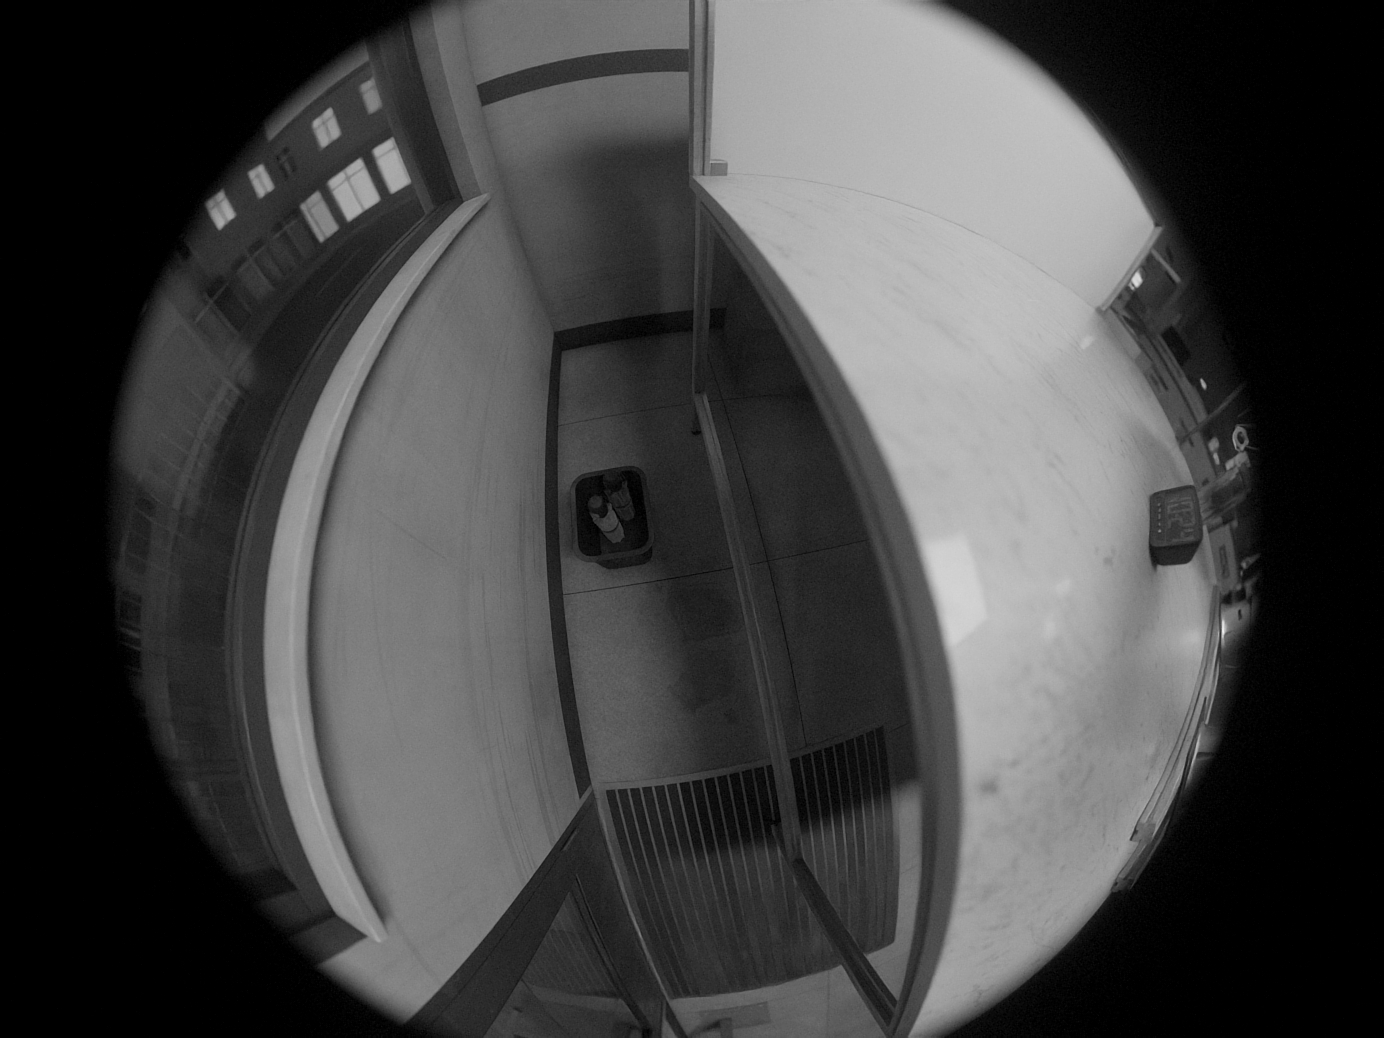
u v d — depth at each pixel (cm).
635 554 75.1
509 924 19.4
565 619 87.9
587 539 84.4
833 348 19.2
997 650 12.2
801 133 29.1
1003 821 8.2
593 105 40.3
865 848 60.2
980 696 11.4
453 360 45.7
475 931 14.0
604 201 70.9
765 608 89.0
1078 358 24.5
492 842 28.0
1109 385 23.8
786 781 54.7
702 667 83.5
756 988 35.2
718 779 72.1
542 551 81.1
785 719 77.9
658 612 88.8
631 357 122.9
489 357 60.0
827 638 85.5
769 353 95.9
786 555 94.3
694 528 97.4
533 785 45.3
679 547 95.4
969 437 16.9
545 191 62.8
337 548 21.4
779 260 23.7
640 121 47.6
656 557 94.3
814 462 105.4
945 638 12.8
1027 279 34.2
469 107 26.0
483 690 42.0
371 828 12.9
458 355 47.3
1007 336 22.6
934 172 30.4
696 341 71.7
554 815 47.3
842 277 23.1
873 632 85.6
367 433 26.7
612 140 52.1
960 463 16.2
